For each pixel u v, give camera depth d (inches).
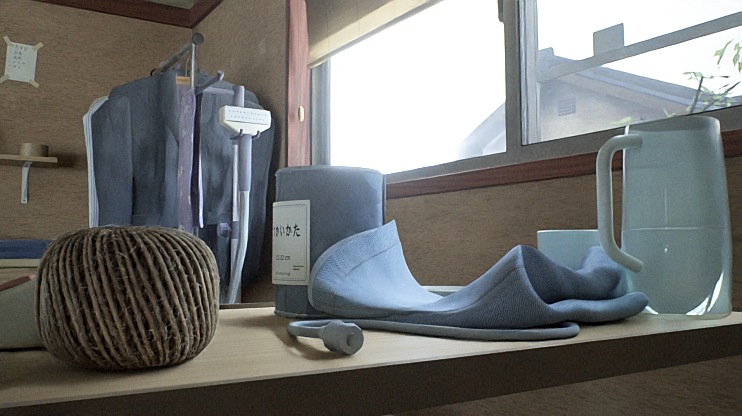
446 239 54.40
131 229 13.04
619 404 39.90
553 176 44.11
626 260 22.22
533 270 20.02
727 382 34.40
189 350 12.99
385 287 23.24
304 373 11.39
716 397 34.86
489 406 49.39
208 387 10.33
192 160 71.21
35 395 10.47
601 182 22.18
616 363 15.77
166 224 77.29
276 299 23.91
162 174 77.26
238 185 69.48
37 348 15.65
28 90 100.08
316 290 20.97
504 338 16.95
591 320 20.09
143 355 12.28
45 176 100.65
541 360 14.39
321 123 81.12
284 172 23.62
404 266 25.63
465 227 52.46
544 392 44.94
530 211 46.67
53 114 101.81
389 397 12.17
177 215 77.91
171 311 12.46
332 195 22.88
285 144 79.51
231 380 10.76
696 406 35.78
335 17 73.74
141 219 76.36
